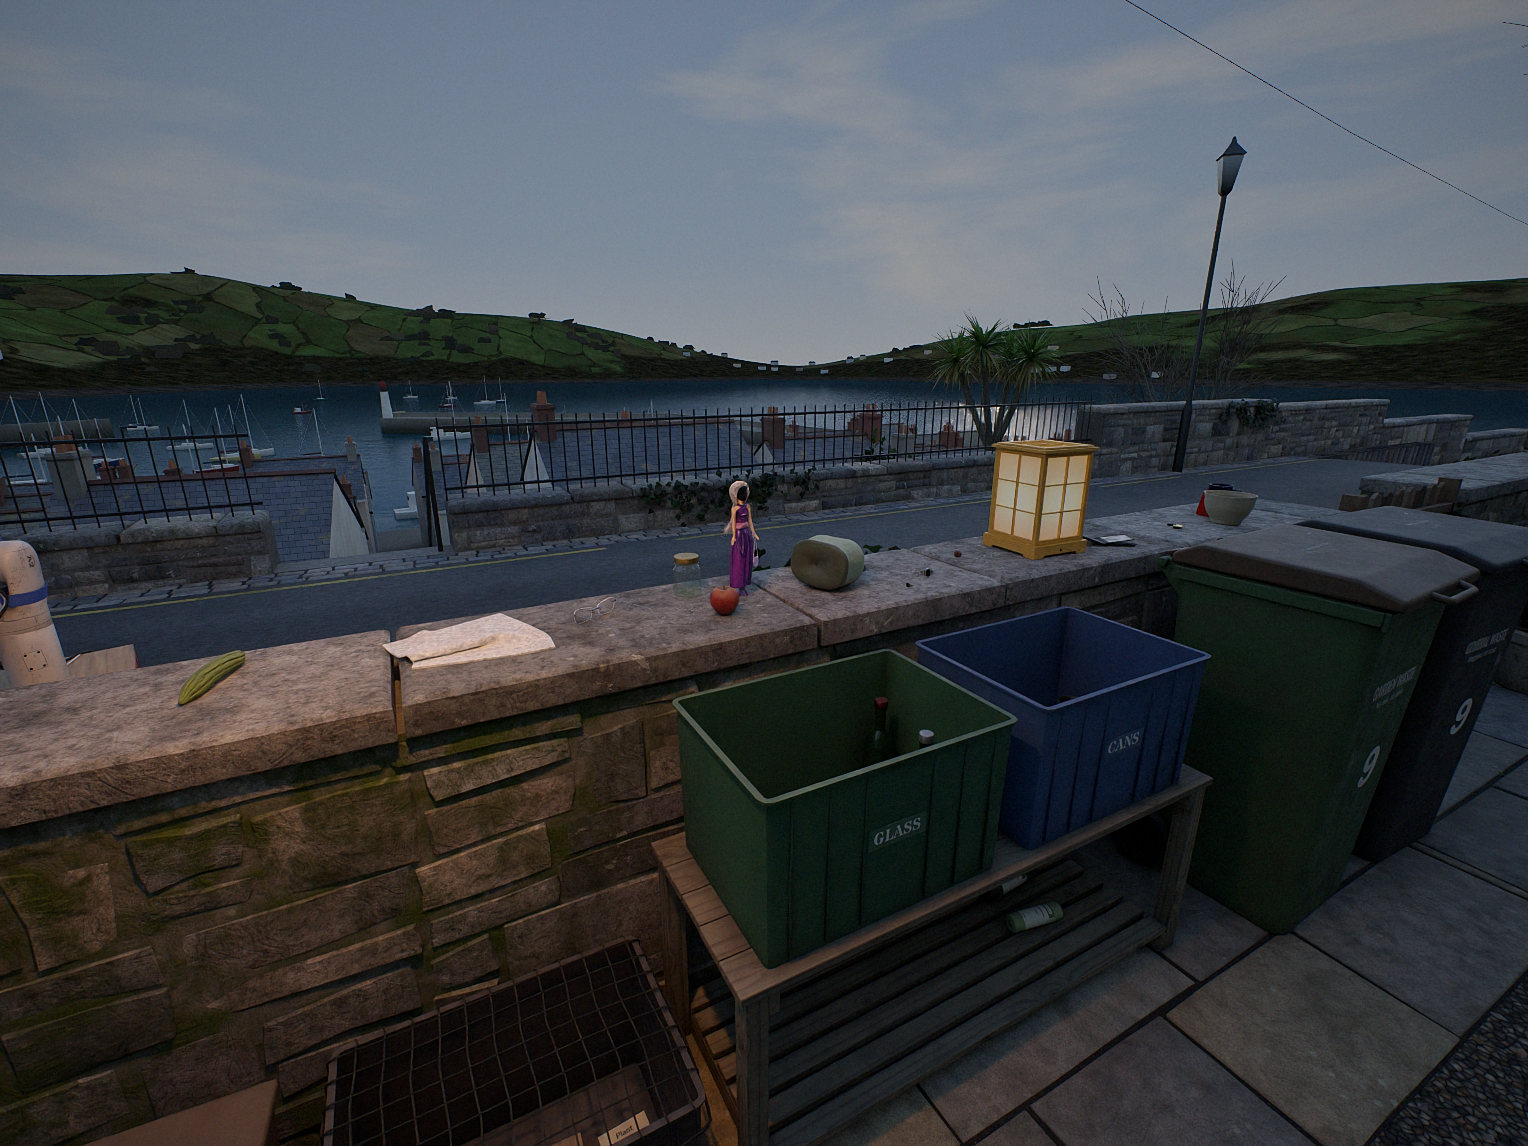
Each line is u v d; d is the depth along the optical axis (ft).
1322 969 5.808
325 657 4.487
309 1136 4.325
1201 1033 5.253
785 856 3.624
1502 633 6.613
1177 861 5.759
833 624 5.217
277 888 3.880
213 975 3.836
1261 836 6.070
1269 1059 5.056
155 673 4.264
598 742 4.596
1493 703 10.374
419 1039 4.193
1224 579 5.895
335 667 4.329
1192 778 5.563
